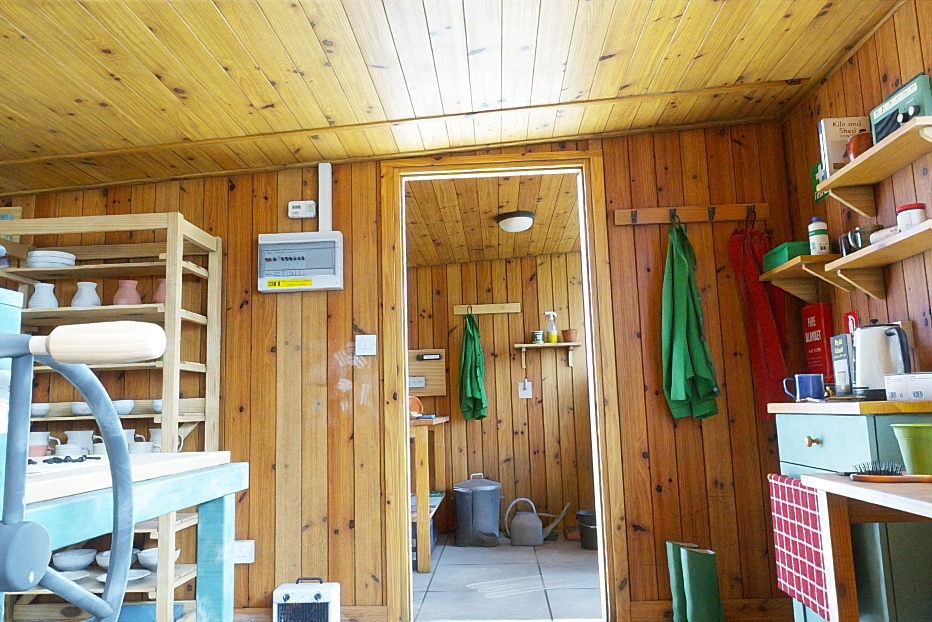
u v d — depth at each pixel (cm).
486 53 229.9
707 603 253.7
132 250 310.5
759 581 281.4
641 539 286.0
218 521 99.0
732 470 288.2
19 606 291.3
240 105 251.7
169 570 250.4
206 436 294.8
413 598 342.0
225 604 98.1
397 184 312.5
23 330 303.2
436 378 537.9
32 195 320.9
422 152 309.4
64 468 77.6
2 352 48.3
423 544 396.7
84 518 65.8
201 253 308.6
